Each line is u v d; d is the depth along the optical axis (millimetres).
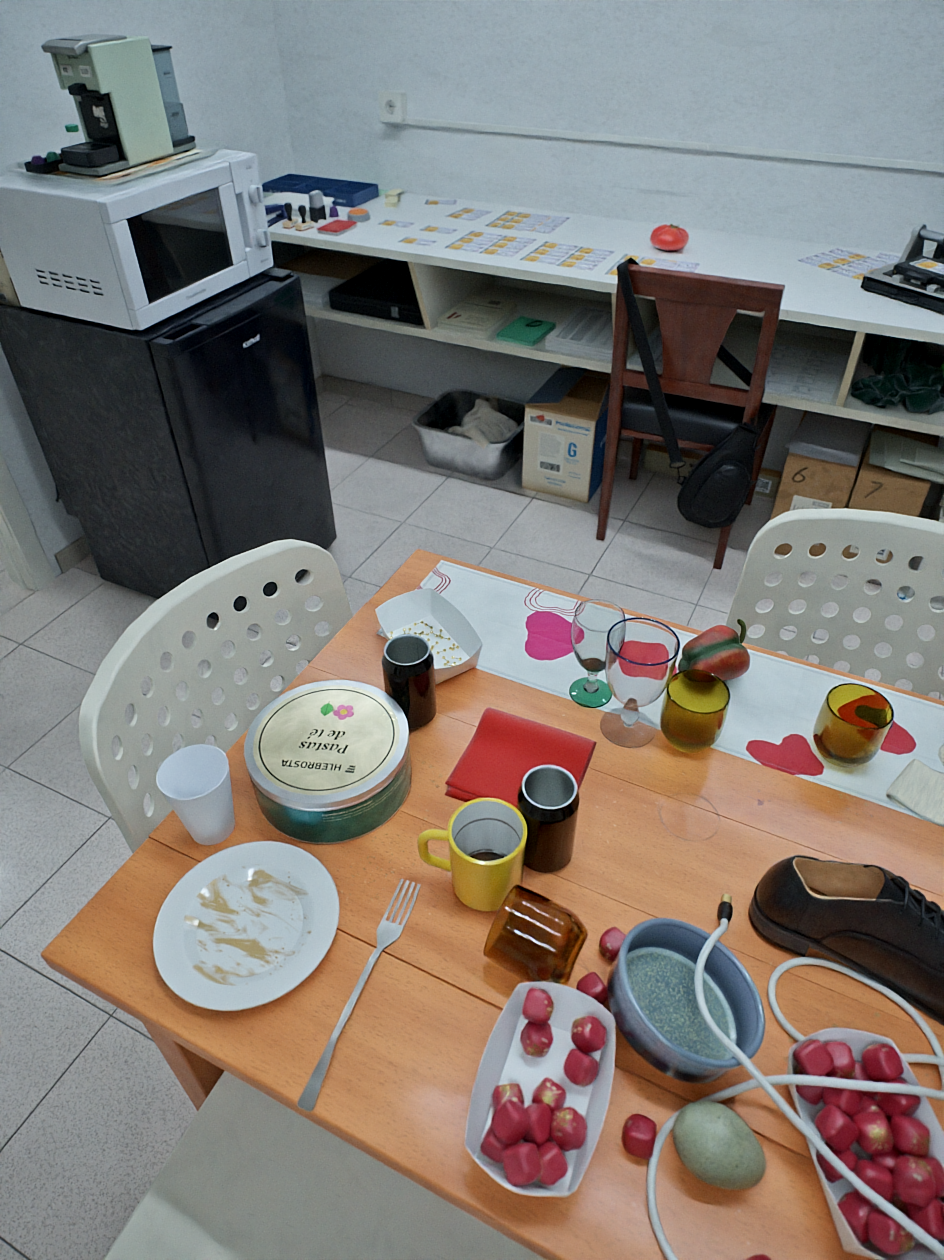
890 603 1284
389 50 2596
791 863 807
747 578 1296
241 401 2021
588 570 2561
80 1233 1284
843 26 2076
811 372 2320
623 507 2829
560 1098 720
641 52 2301
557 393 2731
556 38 2373
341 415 3361
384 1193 936
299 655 1286
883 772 1019
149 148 1829
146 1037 1510
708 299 2018
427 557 1366
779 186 2345
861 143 2202
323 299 2738
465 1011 803
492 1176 659
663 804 986
